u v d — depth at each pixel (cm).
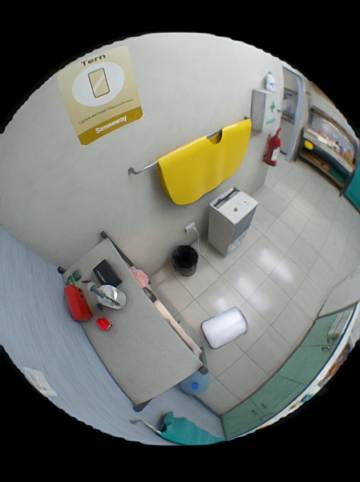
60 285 83.5
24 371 15.7
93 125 57.7
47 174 57.4
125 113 63.0
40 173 54.3
